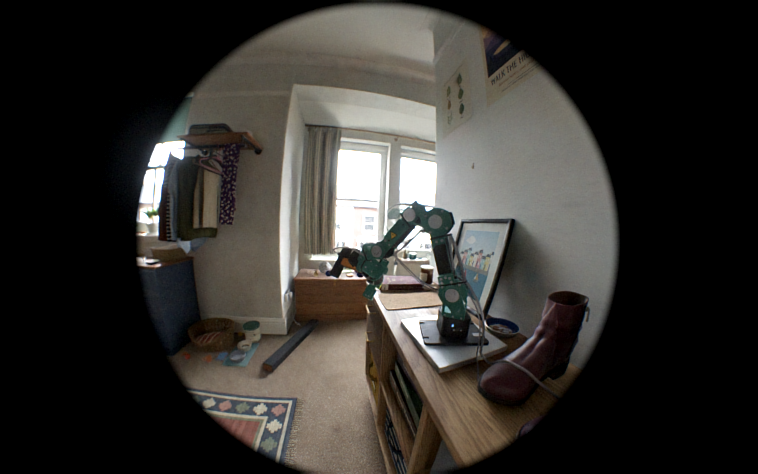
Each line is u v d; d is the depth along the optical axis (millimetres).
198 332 1280
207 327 1371
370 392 939
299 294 1900
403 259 2692
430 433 320
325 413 869
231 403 795
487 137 682
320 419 825
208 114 1270
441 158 1059
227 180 1123
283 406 865
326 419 831
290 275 1936
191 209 999
